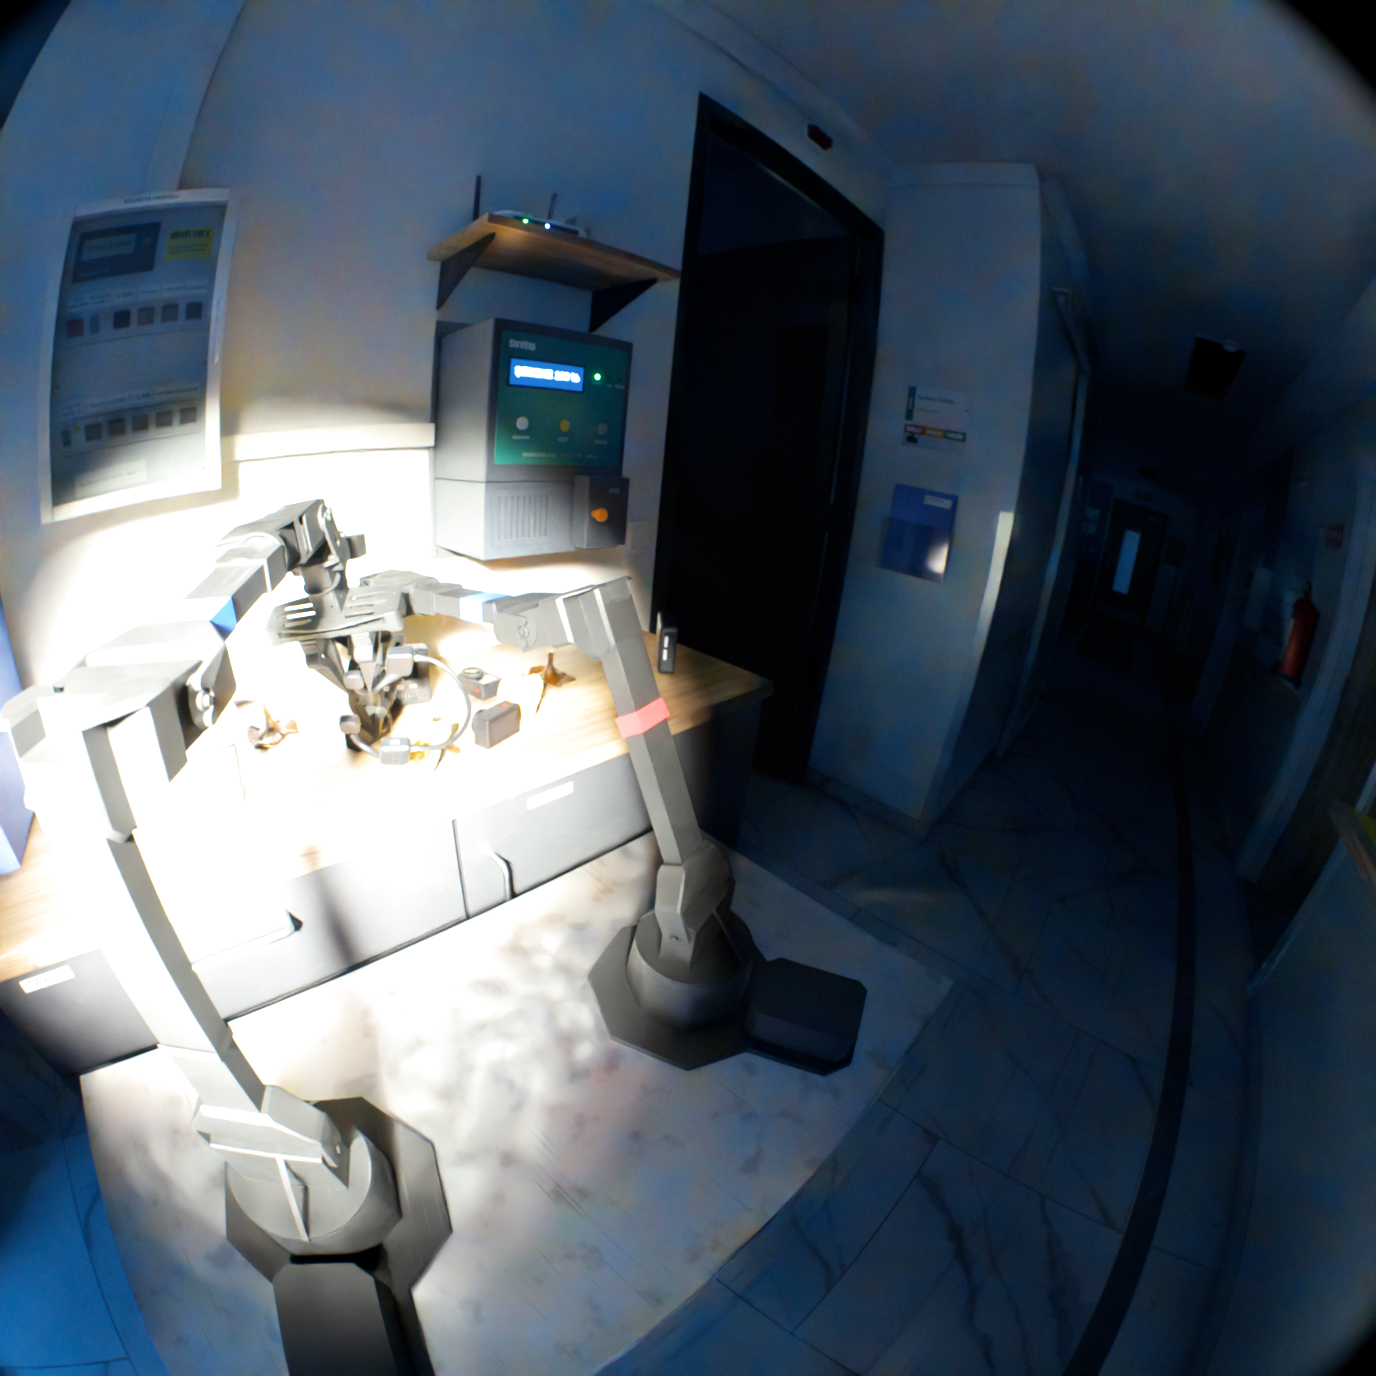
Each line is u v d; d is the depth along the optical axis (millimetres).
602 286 941
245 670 806
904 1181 939
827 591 2176
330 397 743
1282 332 1102
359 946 640
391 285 722
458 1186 362
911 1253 772
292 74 381
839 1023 504
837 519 2060
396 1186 342
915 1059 1256
